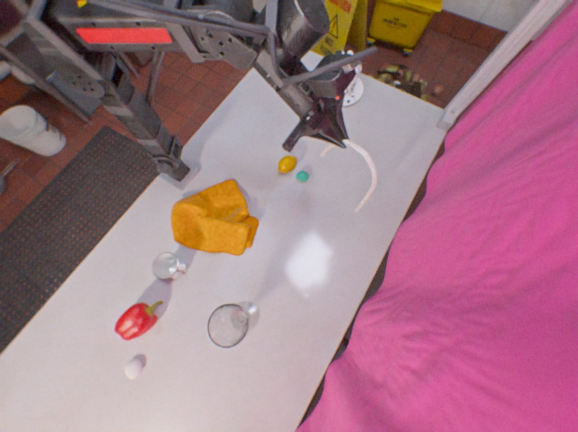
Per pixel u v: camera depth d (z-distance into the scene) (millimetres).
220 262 658
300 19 265
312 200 710
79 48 329
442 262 395
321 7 289
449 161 621
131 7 236
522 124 406
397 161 745
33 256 1476
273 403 555
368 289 1326
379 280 1230
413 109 805
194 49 312
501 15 1737
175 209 671
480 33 1875
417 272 468
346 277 640
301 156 756
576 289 187
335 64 243
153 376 576
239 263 656
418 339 316
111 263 662
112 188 1605
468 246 343
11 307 1381
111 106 436
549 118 340
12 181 1641
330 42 1718
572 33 408
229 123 800
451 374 236
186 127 1754
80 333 608
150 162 1662
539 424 151
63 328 613
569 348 160
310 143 771
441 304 327
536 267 232
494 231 302
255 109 816
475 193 378
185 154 766
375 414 319
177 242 655
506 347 199
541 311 198
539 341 180
